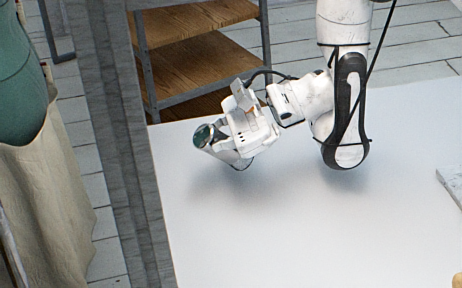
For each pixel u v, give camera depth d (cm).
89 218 211.9
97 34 59.6
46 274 189.8
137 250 71.3
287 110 164.0
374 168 185.9
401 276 158.8
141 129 64.5
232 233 166.7
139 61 316.1
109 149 64.5
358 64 161.5
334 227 169.4
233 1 308.9
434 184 182.1
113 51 59.9
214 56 321.1
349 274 158.6
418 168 186.6
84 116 332.1
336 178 182.5
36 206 175.9
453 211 174.9
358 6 157.3
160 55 320.3
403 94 211.6
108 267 263.6
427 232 169.3
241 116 170.4
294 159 187.5
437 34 399.5
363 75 163.0
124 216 68.8
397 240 166.9
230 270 158.2
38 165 171.5
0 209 122.6
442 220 172.5
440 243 166.7
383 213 173.5
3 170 169.9
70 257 187.8
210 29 293.5
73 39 58.3
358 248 164.6
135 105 63.1
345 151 169.3
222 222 169.2
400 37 395.6
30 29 390.0
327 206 174.6
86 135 321.4
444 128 199.9
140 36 273.7
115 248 270.8
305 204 174.9
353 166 172.7
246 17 301.1
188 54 321.6
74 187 203.9
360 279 157.7
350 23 158.8
